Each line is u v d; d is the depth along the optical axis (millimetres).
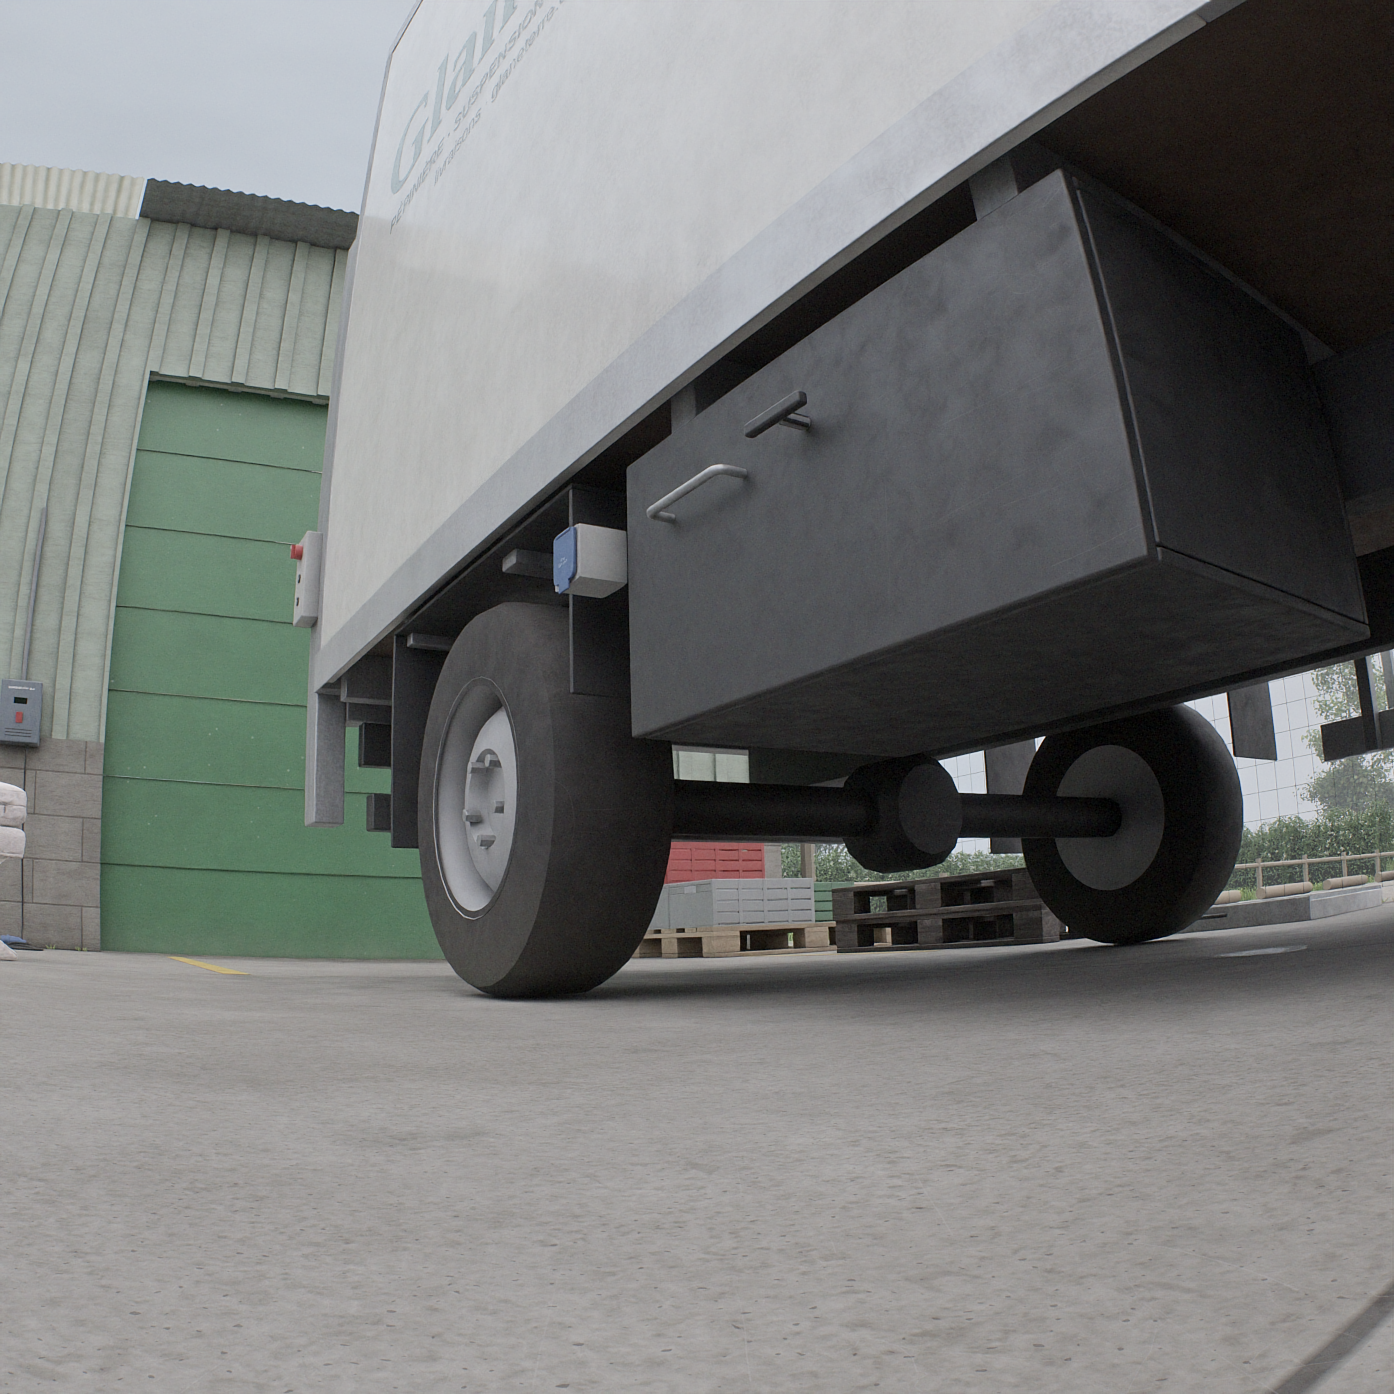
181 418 5348
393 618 2322
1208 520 845
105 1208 323
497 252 2009
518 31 2121
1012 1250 291
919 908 4364
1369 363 1087
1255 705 2617
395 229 2806
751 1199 390
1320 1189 288
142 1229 305
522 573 1948
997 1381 195
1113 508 806
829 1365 216
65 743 4648
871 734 1476
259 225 5548
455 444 2083
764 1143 504
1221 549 847
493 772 2018
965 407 956
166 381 5328
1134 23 725
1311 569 952
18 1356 178
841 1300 263
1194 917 2730
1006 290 913
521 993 1846
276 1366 206
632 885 1731
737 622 1251
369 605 2510
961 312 963
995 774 3293
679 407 1443
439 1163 461
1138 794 2786
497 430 1888
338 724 2994
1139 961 1888
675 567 1379
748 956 5059
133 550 5124
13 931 4339
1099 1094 549
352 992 2024
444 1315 255
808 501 1152
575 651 1596
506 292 1933
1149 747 2765
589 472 1820
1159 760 2733
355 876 5500
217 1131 501
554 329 1713
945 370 980
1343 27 717
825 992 1786
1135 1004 1054
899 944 4923
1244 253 1134
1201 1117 443
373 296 2910
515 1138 530
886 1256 301
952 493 966
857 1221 346
